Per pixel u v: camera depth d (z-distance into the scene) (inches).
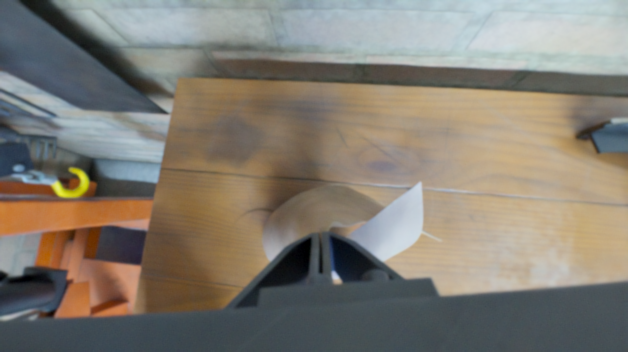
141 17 12.53
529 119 11.24
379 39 12.53
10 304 22.71
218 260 11.25
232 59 15.24
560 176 10.70
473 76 14.60
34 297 24.69
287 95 12.42
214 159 12.13
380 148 11.56
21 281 26.43
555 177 10.71
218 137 12.32
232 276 11.07
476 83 15.22
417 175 11.21
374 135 11.70
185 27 12.95
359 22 11.62
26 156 23.62
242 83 12.75
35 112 27.18
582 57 12.29
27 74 15.25
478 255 10.41
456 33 11.66
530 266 10.16
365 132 11.76
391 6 10.71
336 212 4.79
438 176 11.12
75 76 15.02
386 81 16.04
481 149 11.18
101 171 49.50
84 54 12.75
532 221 10.46
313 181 11.54
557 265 10.08
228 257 11.24
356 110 11.99
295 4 11.08
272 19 12.03
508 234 10.45
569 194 10.53
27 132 35.74
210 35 13.35
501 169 10.95
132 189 48.26
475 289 10.19
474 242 10.51
